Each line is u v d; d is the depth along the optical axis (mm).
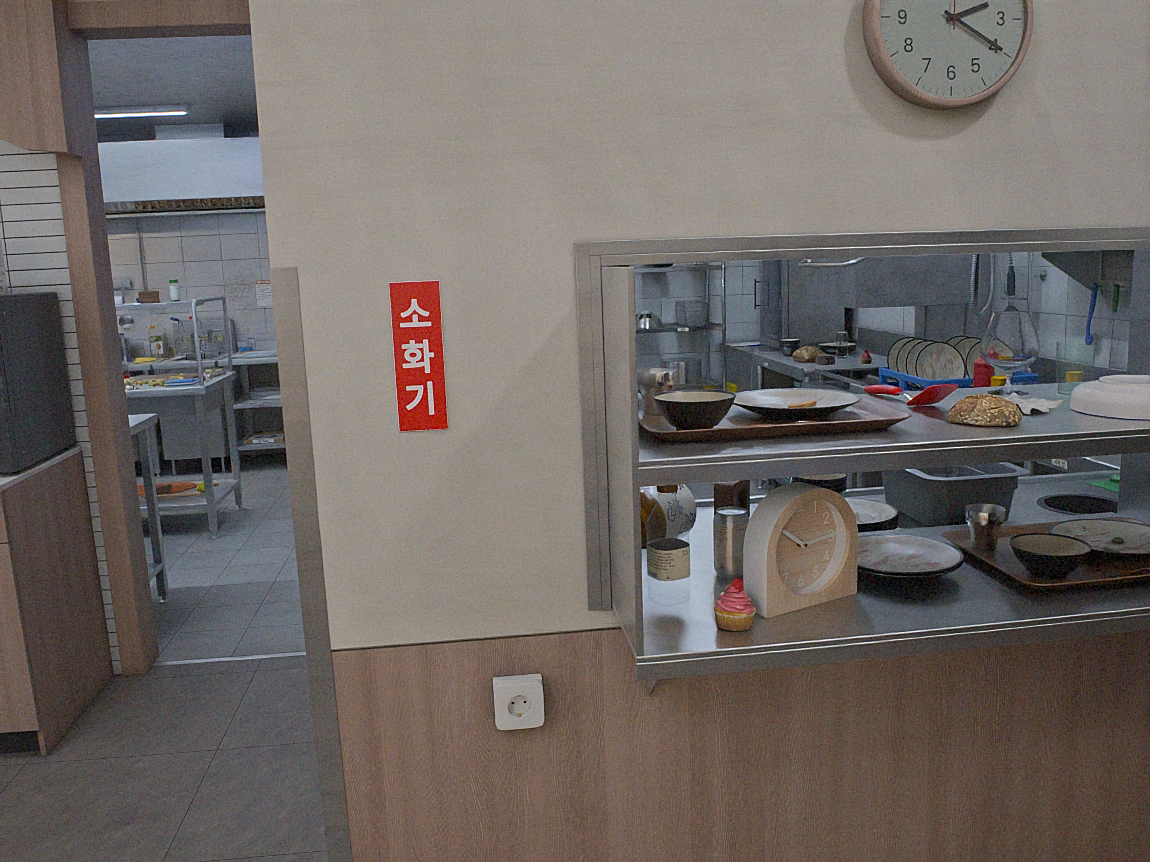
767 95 1502
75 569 3261
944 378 3998
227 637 3887
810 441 1424
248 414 7601
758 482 6018
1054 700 1769
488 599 1591
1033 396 1766
